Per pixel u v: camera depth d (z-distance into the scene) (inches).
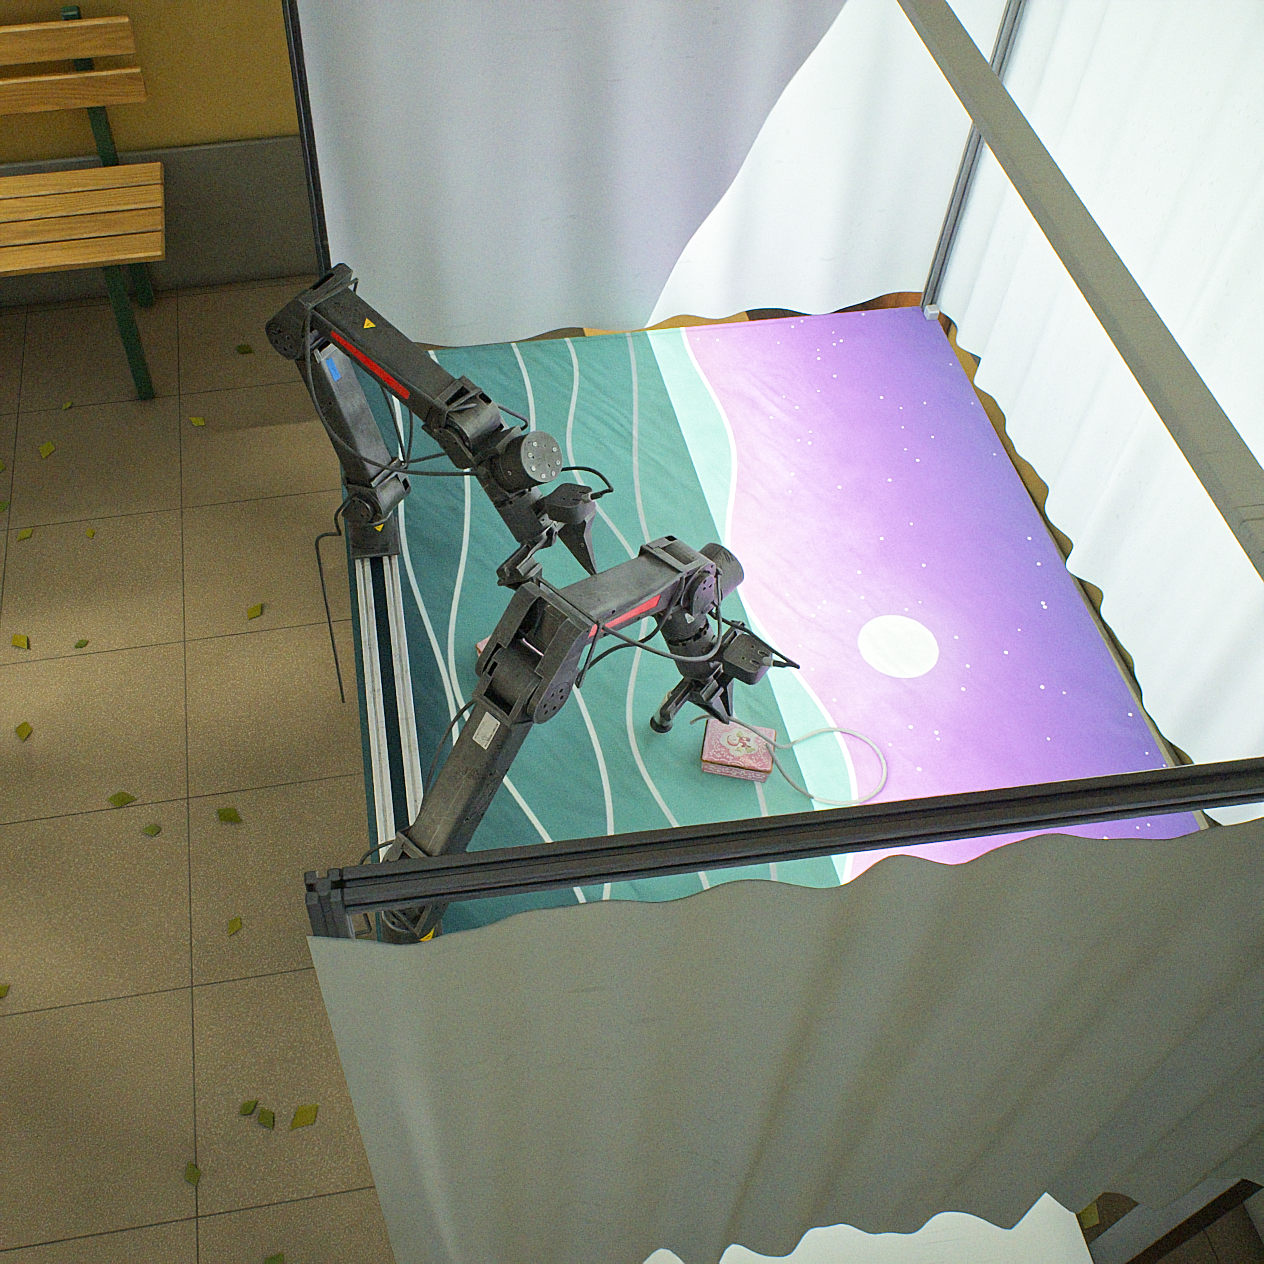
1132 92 66.17
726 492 79.77
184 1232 86.56
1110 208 68.85
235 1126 90.70
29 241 122.86
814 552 76.79
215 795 106.77
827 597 74.73
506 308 86.36
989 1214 53.80
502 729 54.52
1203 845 30.04
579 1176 43.68
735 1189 44.28
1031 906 32.00
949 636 72.98
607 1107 38.29
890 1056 38.52
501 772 56.12
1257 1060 43.39
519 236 82.71
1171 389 37.30
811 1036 36.85
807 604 74.43
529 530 64.83
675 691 63.69
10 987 96.93
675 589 58.69
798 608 74.26
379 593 75.11
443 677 71.49
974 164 81.28
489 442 63.90
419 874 29.07
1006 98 46.54
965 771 67.66
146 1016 95.52
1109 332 39.50
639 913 28.81
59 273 142.45
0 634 116.97
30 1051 94.00
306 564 121.74
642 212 82.47
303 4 70.31
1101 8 68.78
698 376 86.14
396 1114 36.60
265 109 132.89
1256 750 61.63
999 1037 38.16
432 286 84.37
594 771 67.80
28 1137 90.34
